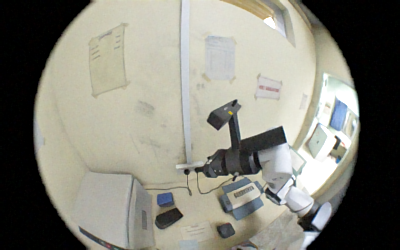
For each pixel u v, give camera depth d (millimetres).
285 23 239
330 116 1139
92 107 279
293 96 569
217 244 263
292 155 544
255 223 341
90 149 368
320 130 1252
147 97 351
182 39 257
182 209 495
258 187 534
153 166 554
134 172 548
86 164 405
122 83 289
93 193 217
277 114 609
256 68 386
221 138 564
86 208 122
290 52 343
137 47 237
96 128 332
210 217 443
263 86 449
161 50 272
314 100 700
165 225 334
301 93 590
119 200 252
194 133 497
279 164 116
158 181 654
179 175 662
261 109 533
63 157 177
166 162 559
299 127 958
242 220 389
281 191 201
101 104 294
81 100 234
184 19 209
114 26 139
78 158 337
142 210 350
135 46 232
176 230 355
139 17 160
